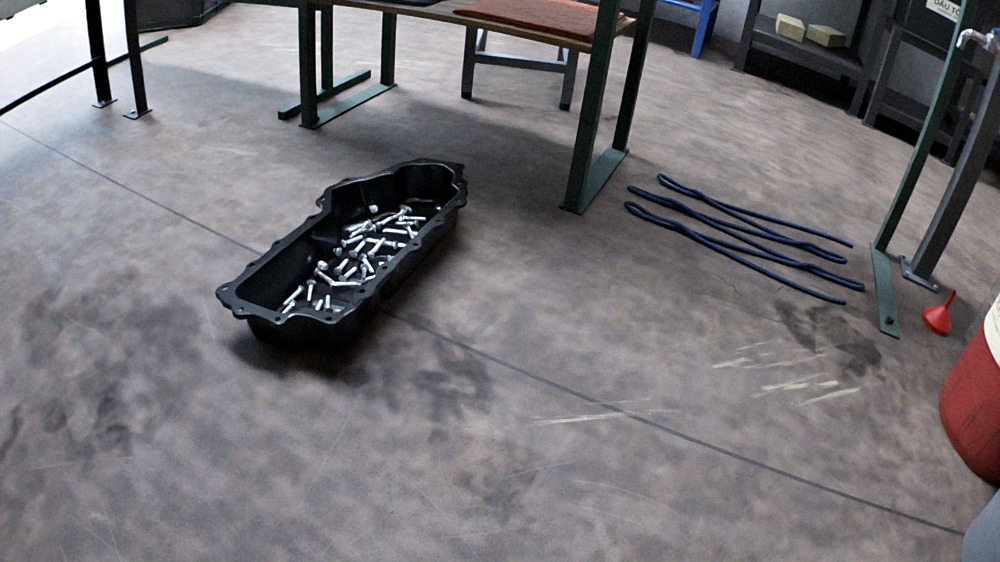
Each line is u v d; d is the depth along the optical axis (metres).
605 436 0.766
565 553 0.628
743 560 0.627
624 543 0.643
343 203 1.037
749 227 1.222
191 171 1.173
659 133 1.544
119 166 1.174
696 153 1.477
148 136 1.295
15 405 0.640
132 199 1.073
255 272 0.822
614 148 1.412
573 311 0.951
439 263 1.009
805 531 0.658
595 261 1.060
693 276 1.059
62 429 0.635
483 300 0.949
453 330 0.890
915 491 0.704
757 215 1.256
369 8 1.103
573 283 1.006
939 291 1.137
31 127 1.337
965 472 0.728
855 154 1.704
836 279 1.097
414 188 1.123
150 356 0.768
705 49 2.382
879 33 1.796
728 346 0.923
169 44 1.908
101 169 1.160
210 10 2.186
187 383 0.743
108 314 0.817
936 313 1.013
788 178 1.452
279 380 0.775
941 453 0.762
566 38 0.993
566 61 1.489
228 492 0.628
